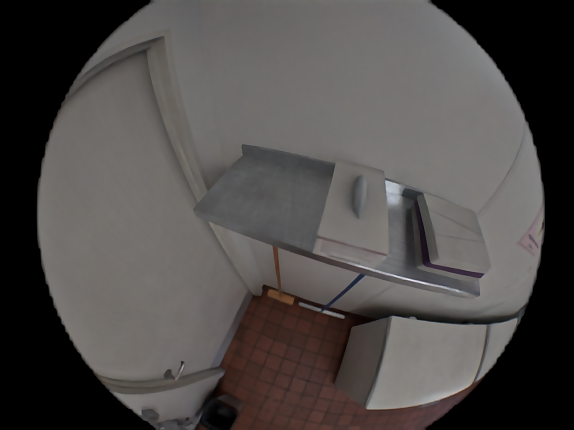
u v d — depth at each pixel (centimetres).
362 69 27.0
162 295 53.7
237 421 85.6
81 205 21.4
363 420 83.7
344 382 97.1
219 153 57.6
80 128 15.7
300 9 20.1
